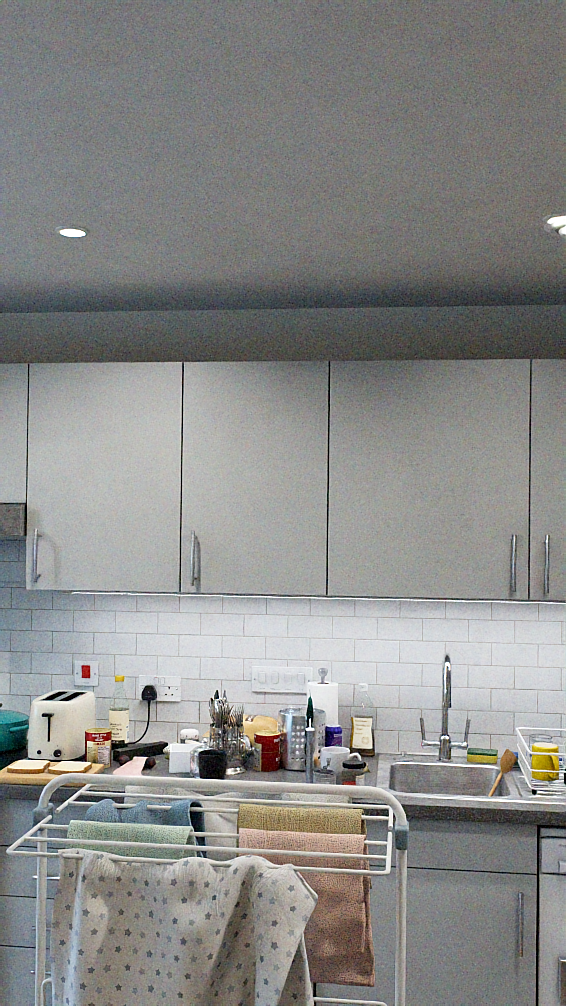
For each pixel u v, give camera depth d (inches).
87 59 62.77
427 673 131.02
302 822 64.11
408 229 97.87
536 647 129.34
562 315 129.99
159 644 135.57
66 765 116.91
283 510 120.94
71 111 70.74
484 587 117.80
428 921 108.34
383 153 77.99
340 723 132.33
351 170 81.81
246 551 121.42
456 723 130.44
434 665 130.93
